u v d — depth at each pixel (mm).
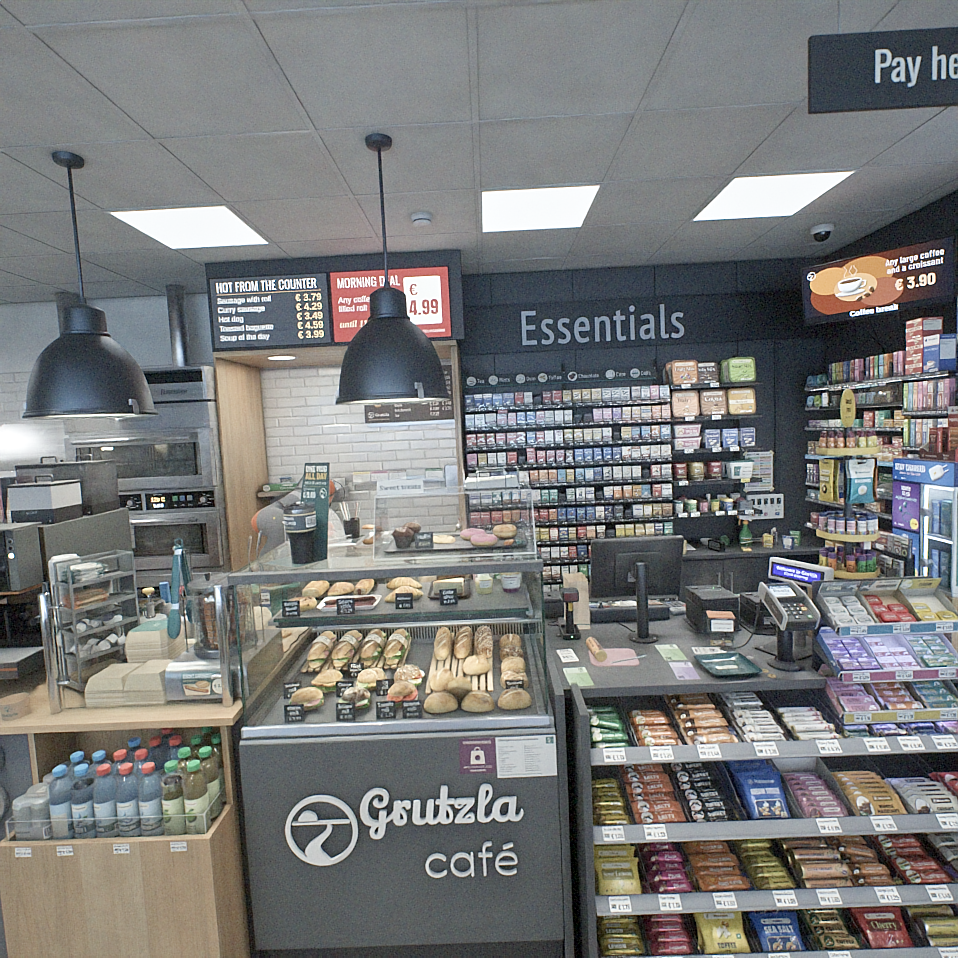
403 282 3624
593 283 4215
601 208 3038
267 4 1493
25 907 1688
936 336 2826
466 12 1556
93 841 1674
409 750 1798
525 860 1822
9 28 1529
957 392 3049
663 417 3913
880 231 3593
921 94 1336
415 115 2053
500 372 4274
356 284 3628
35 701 1954
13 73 1718
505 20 1594
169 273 3831
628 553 2254
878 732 1759
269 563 1884
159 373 3676
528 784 1802
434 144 2269
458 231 3286
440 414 4413
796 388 4257
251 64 1729
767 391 4261
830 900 1689
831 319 3325
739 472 3961
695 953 1850
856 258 3172
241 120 2031
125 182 2468
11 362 4443
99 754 1780
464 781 1803
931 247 2918
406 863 1827
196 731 1979
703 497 4329
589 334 4225
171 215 2837
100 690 1885
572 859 2013
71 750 1966
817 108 1341
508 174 2572
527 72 1834
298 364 4297
